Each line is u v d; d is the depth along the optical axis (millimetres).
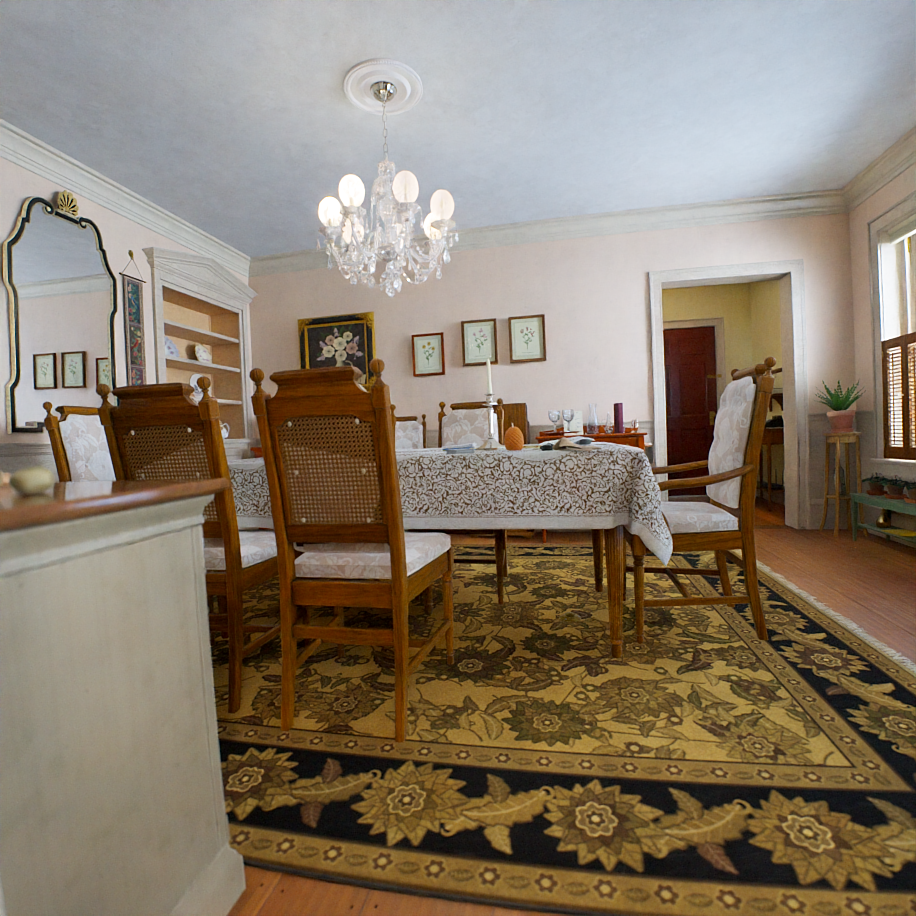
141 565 718
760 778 1096
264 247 4243
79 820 594
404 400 4311
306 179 3160
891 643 1734
